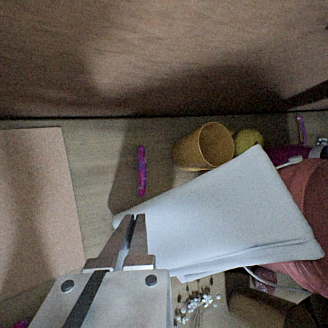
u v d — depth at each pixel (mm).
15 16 167
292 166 331
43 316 110
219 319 442
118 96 324
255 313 399
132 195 394
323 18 245
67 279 127
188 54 249
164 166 434
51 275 319
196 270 330
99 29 187
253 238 269
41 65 222
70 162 353
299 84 438
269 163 256
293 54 305
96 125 382
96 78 263
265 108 577
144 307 108
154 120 438
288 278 551
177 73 288
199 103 427
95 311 108
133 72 265
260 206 264
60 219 333
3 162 311
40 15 167
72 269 332
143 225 185
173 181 439
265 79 373
